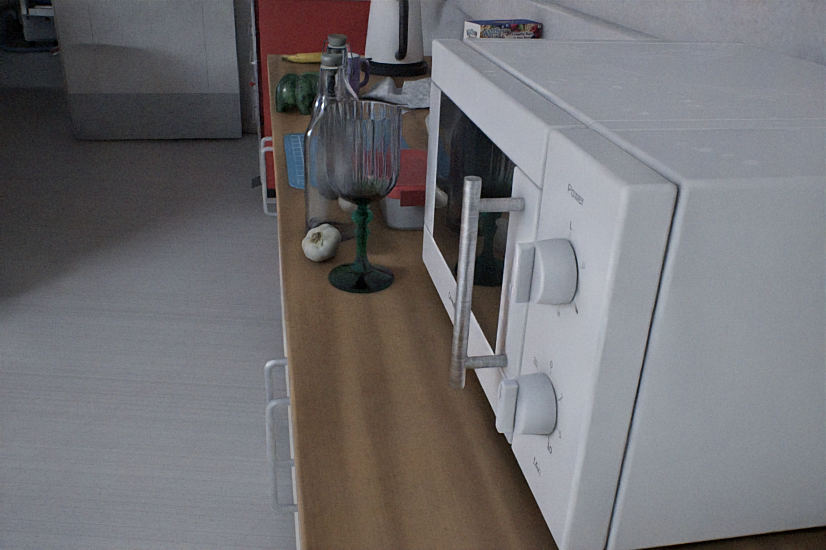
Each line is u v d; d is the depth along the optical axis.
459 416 0.635
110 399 2.116
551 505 0.493
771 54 0.759
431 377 0.687
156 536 1.668
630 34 1.139
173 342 2.402
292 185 1.134
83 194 3.558
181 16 4.124
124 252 2.996
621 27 1.208
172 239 3.129
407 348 0.730
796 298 0.421
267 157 3.235
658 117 0.495
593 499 0.462
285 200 1.082
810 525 0.512
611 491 0.462
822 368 0.449
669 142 0.440
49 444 1.932
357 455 0.585
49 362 2.271
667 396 0.435
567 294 0.436
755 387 0.445
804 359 0.443
